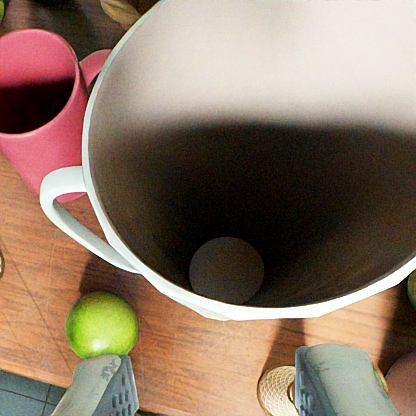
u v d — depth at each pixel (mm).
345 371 76
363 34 162
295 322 321
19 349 357
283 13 168
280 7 167
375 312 313
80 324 294
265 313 138
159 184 232
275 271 296
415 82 157
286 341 321
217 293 323
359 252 182
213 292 324
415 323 307
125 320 297
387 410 66
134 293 346
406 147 170
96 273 353
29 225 369
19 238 370
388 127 175
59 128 276
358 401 68
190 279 328
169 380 332
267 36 178
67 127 281
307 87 193
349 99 185
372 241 177
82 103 283
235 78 197
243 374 323
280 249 290
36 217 369
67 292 356
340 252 204
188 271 328
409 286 288
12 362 357
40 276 362
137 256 149
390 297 312
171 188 246
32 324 358
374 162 189
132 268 302
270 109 211
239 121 221
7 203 376
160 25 163
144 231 216
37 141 278
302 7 165
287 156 233
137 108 184
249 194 275
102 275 352
